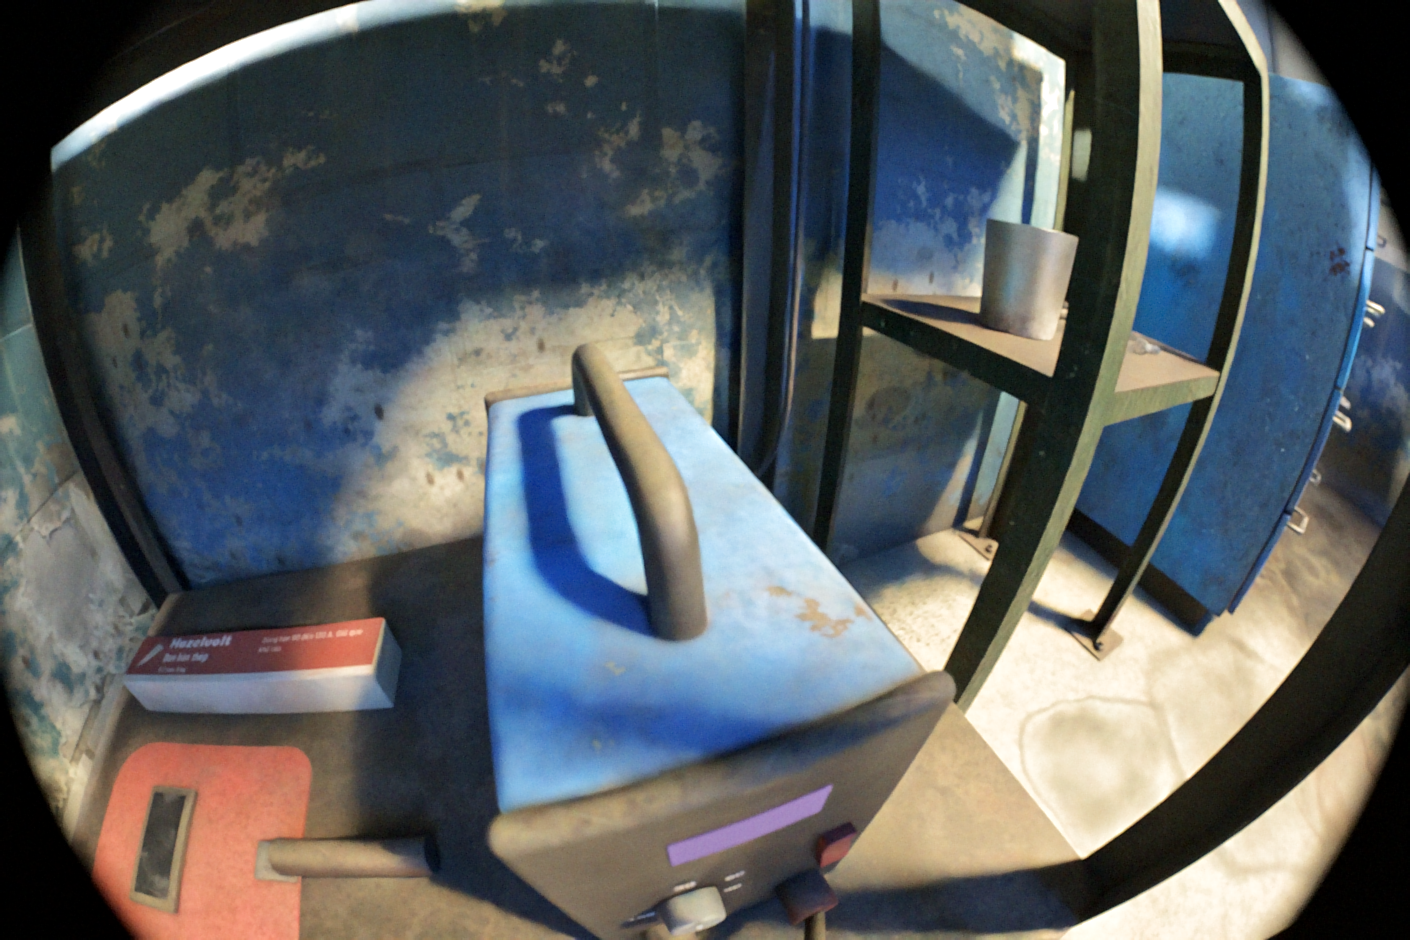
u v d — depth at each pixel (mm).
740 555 185
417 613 408
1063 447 289
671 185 433
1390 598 58
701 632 149
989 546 806
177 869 140
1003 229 352
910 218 536
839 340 522
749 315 501
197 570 407
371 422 434
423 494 493
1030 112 505
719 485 227
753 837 128
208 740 246
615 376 214
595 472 237
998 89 474
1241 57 203
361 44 258
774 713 126
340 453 434
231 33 176
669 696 131
